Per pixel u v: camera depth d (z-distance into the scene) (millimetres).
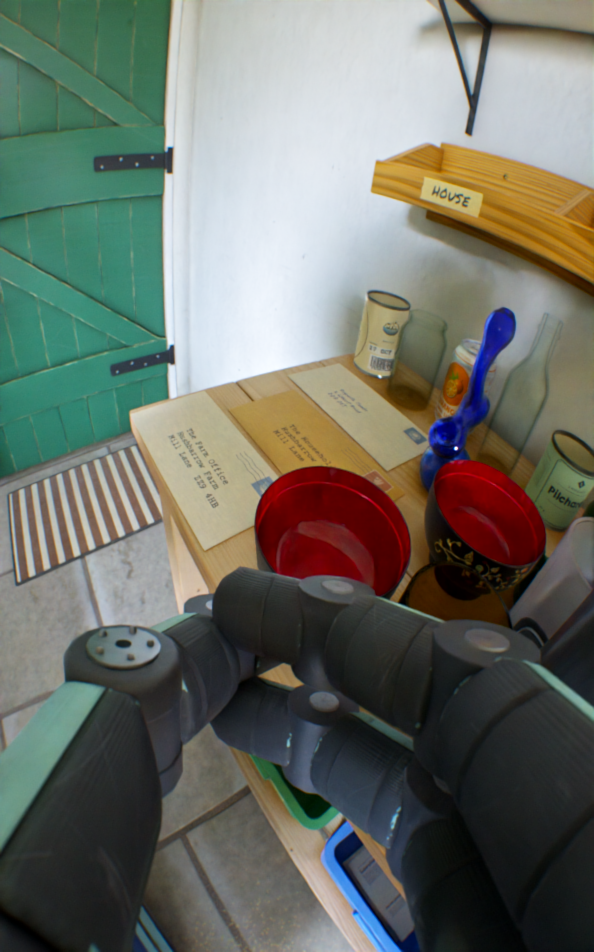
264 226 914
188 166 1174
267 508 286
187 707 75
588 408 416
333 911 527
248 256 1017
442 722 55
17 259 978
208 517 347
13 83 673
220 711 97
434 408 561
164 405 465
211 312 1321
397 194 411
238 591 96
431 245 552
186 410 462
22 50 621
